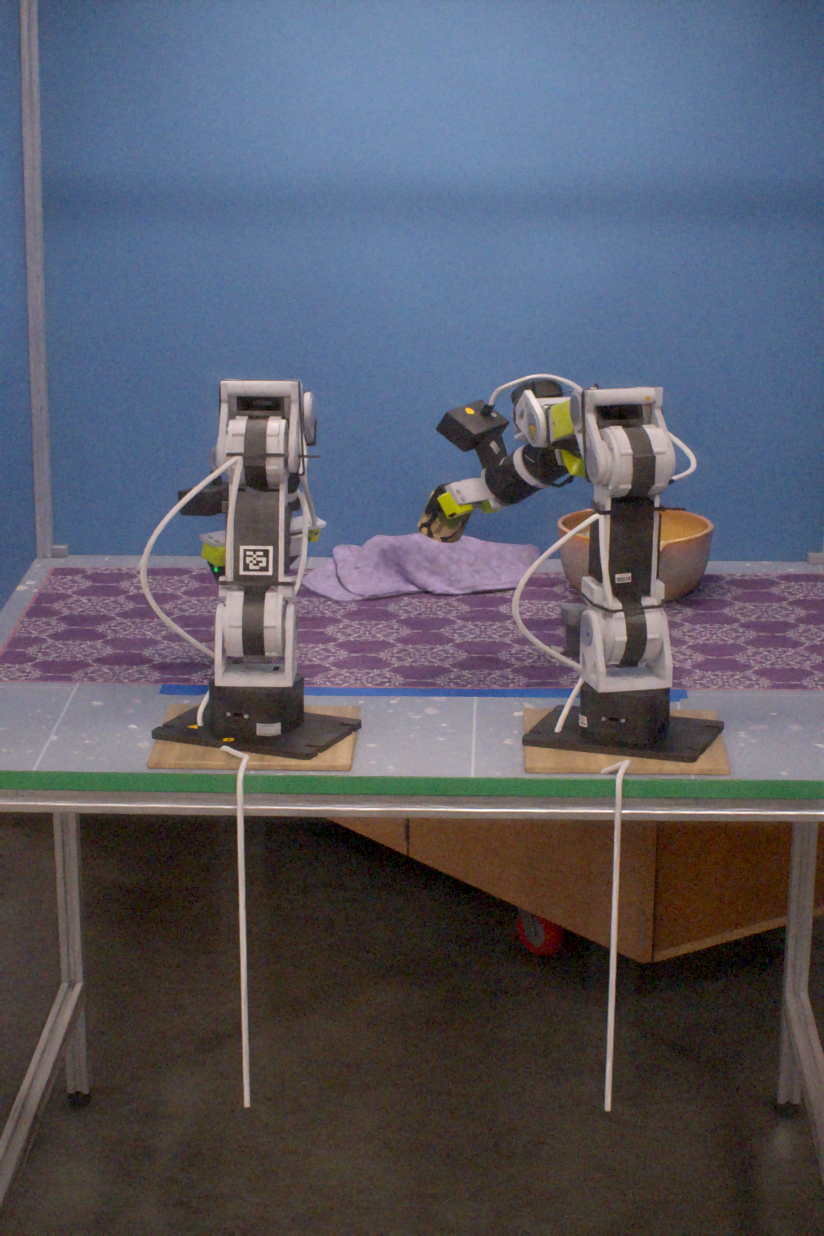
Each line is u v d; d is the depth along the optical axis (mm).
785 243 3555
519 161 3536
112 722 3003
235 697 2891
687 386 3620
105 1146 3808
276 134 3537
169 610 3446
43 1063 3625
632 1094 3974
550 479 3088
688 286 3578
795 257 3561
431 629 3362
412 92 3514
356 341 3618
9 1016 4244
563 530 3471
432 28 3487
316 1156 3782
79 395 3654
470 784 2829
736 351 3602
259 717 2886
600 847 4178
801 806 2841
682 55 3485
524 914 4471
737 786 2819
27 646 3289
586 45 3486
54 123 3543
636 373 3617
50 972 4416
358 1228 3576
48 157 3557
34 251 3581
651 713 2871
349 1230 3570
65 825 3810
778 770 2843
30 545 3656
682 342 3602
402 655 3253
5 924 4616
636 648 2868
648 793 2825
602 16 3474
